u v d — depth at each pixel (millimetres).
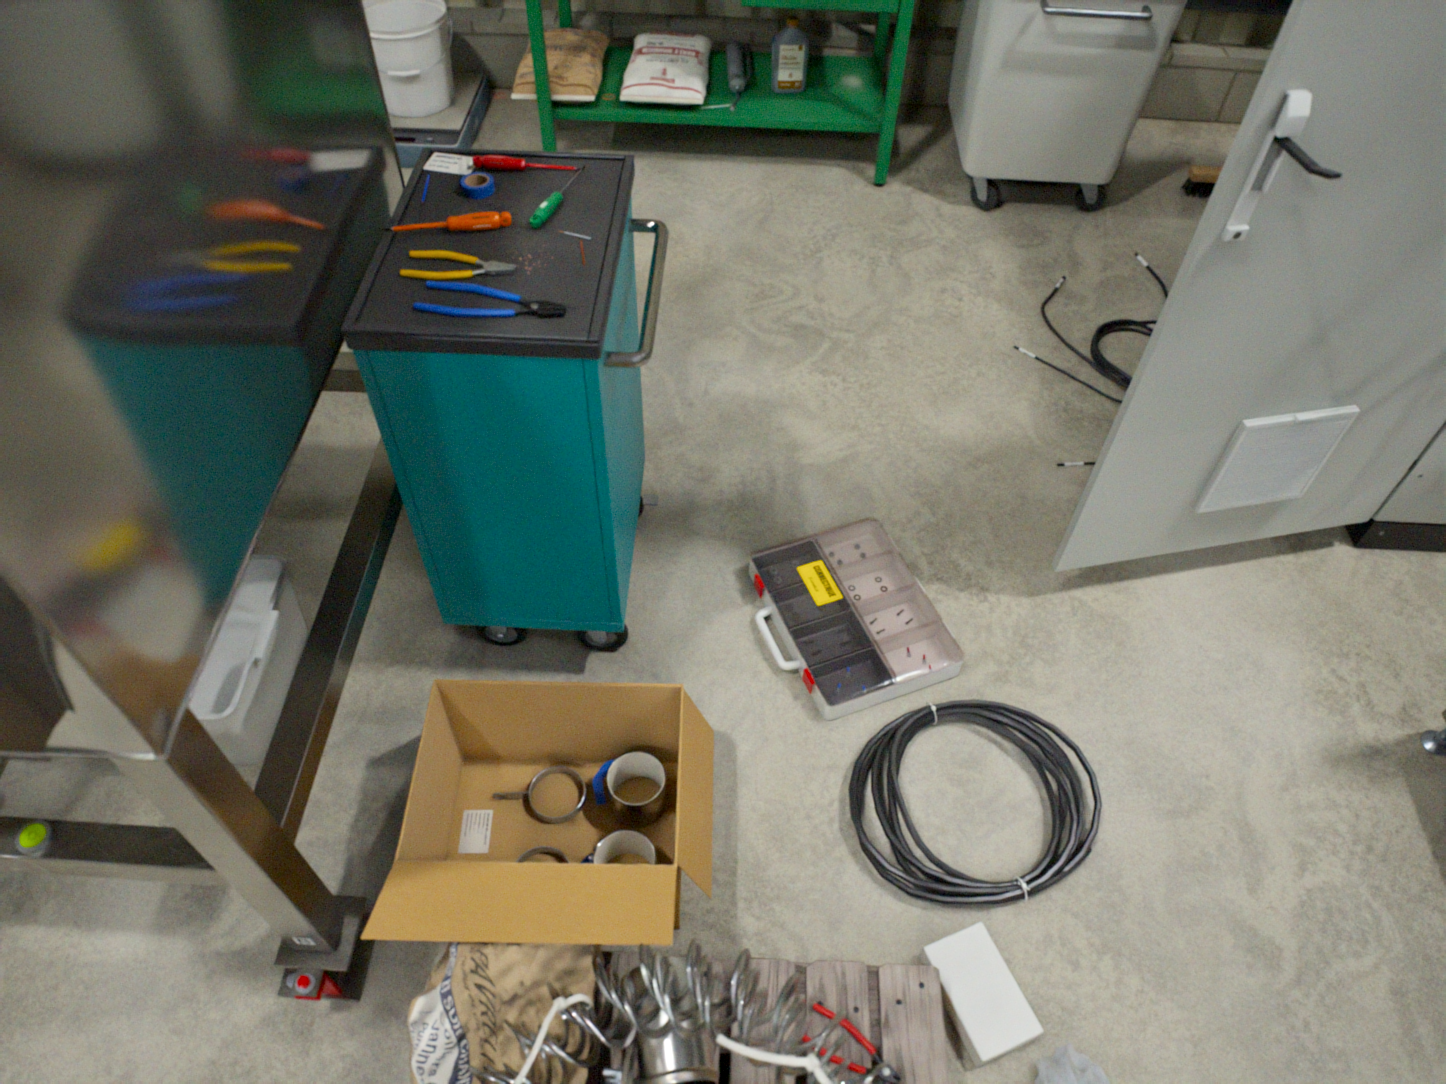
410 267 1527
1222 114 3681
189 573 1118
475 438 1591
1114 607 2264
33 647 918
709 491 2458
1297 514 2217
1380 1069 1656
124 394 980
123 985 1695
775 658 2119
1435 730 2077
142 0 972
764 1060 1204
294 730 1507
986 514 2432
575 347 1435
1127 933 1798
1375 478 2171
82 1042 1634
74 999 1677
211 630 1178
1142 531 2137
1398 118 1435
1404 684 2149
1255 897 1844
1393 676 2162
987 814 1940
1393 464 2143
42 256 849
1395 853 1902
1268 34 3581
